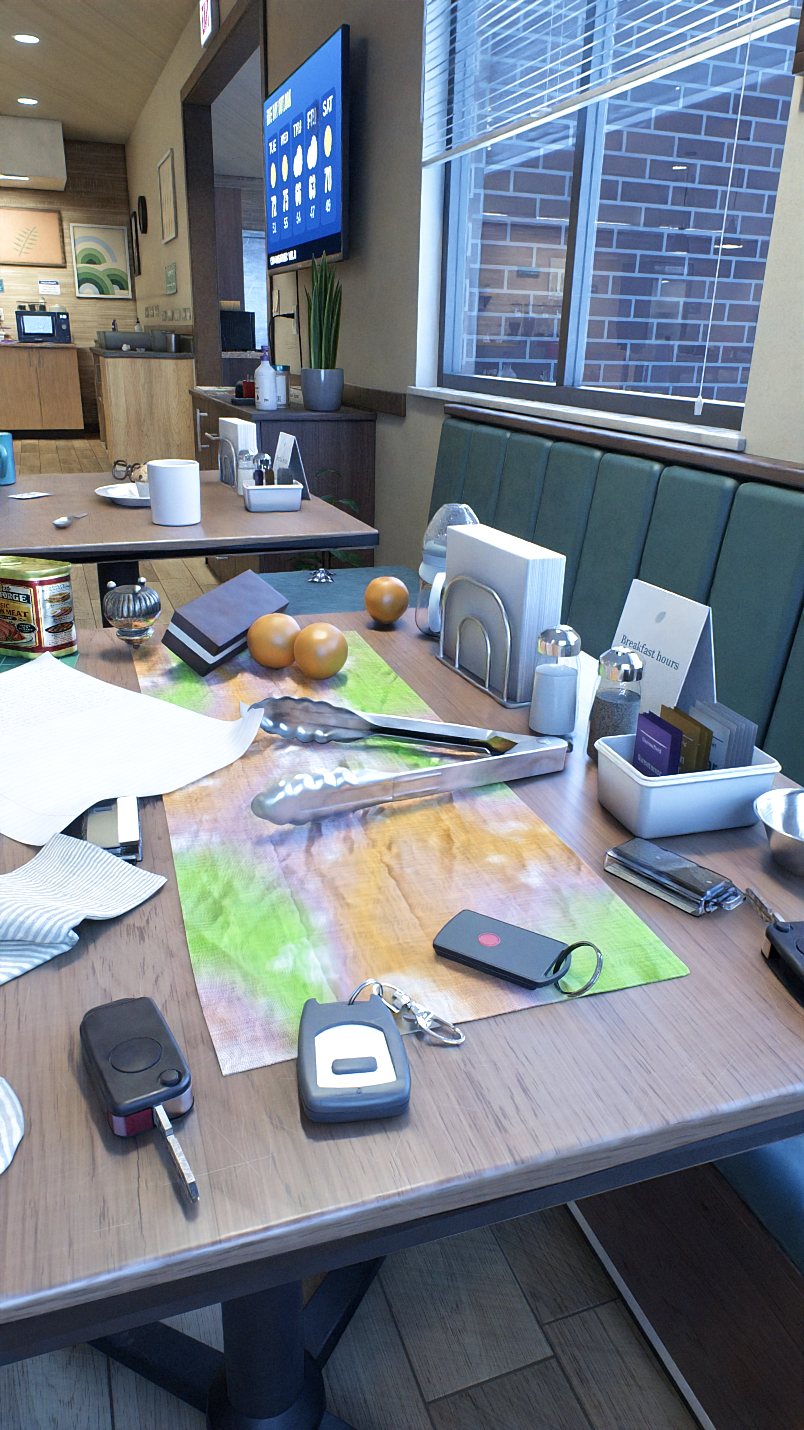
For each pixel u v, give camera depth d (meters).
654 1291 0.946
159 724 0.741
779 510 1.358
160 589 4.076
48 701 0.777
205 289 6.394
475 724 0.762
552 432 1.973
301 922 0.496
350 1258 0.344
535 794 0.647
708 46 1.499
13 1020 0.423
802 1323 0.739
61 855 0.537
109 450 7.045
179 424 6.809
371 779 0.600
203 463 4.157
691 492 1.538
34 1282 0.307
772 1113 0.395
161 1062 0.377
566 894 0.529
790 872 0.557
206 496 1.788
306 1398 0.913
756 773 0.588
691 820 0.592
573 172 2.054
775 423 1.467
